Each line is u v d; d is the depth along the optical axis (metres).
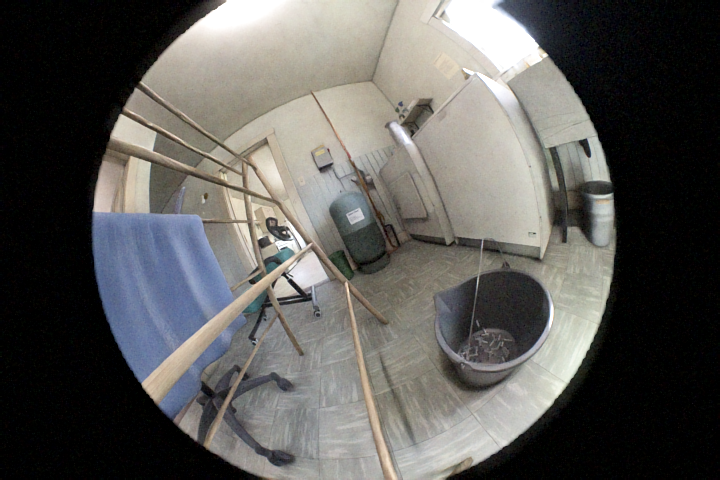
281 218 5.837
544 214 0.271
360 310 0.861
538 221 0.280
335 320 0.856
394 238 1.701
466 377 0.162
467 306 0.330
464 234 0.833
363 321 0.741
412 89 1.130
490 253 0.650
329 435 0.140
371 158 1.634
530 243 0.345
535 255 0.333
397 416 0.179
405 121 1.443
